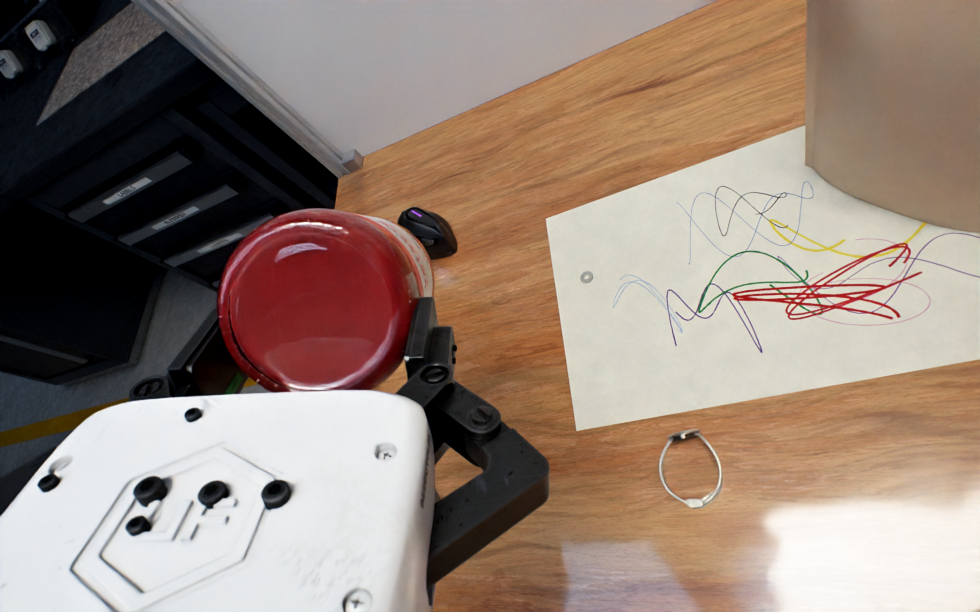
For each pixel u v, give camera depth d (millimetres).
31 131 1515
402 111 881
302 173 1418
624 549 504
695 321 556
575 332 620
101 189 1452
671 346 558
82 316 2468
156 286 2834
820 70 442
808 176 558
